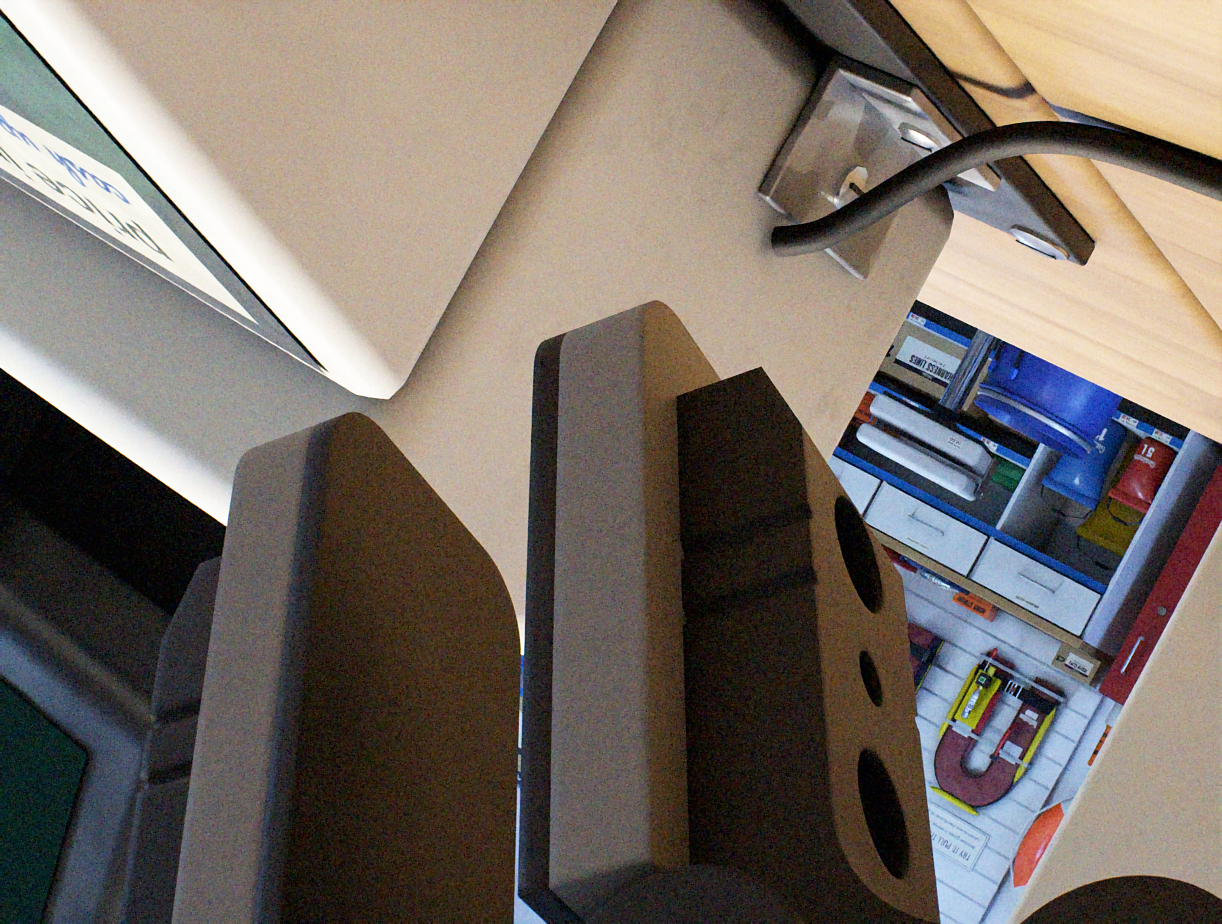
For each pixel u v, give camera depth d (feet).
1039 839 26.157
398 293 0.917
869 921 0.303
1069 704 26.810
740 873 0.297
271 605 0.379
